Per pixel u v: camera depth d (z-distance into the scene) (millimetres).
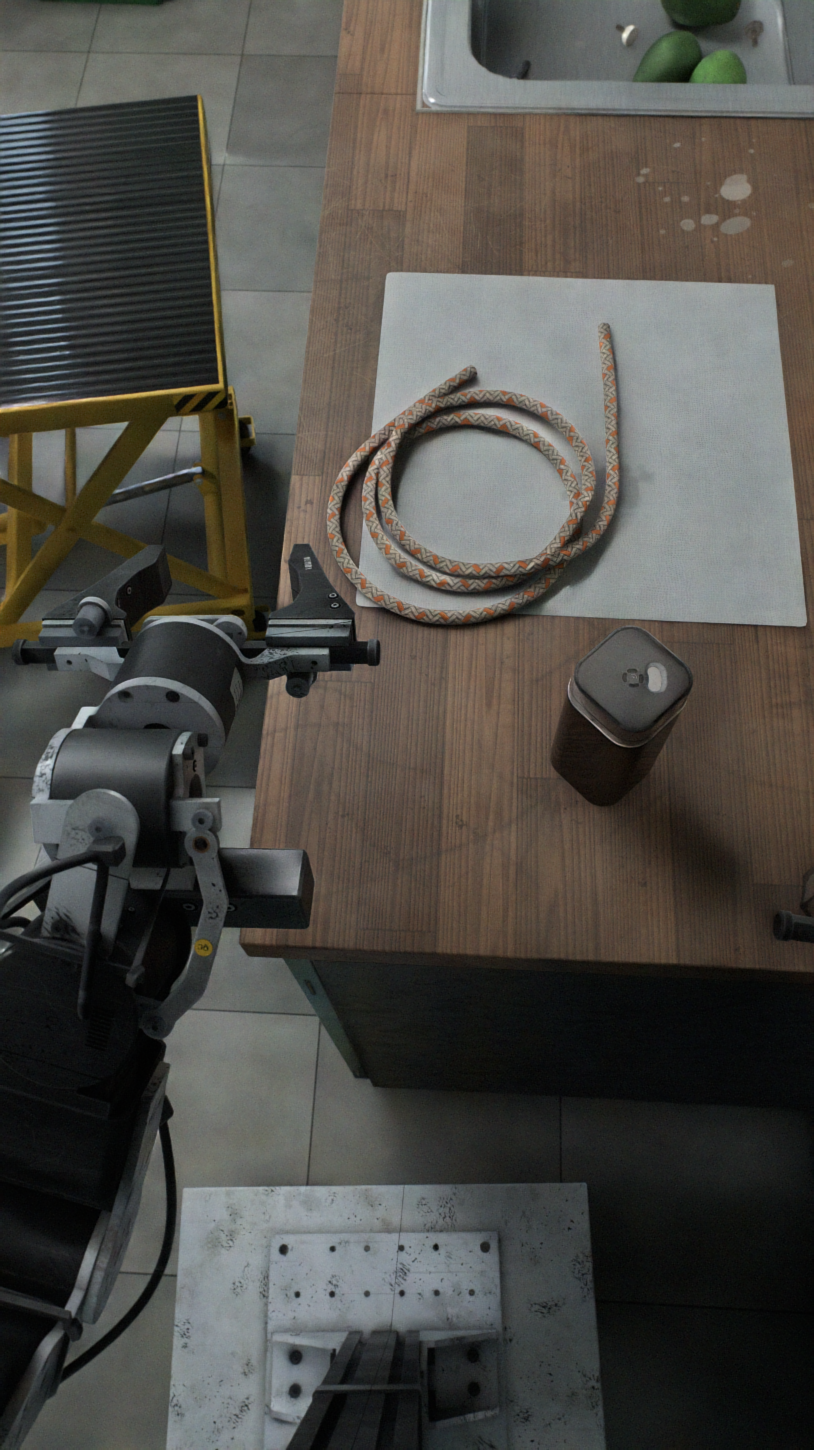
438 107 910
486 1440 884
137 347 1154
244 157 2169
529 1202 963
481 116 907
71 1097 431
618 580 724
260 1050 1476
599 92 912
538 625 712
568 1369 911
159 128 1290
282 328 1989
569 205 864
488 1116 1437
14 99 2250
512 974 671
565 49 1192
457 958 634
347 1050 1103
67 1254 464
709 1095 1324
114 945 420
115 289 1189
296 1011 1496
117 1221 468
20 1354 392
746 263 836
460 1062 1133
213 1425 900
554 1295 934
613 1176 1405
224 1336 926
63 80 2271
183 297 1182
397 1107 1444
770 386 786
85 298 1183
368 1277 933
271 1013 1496
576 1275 940
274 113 2219
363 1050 1079
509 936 630
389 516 736
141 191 1248
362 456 759
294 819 661
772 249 841
